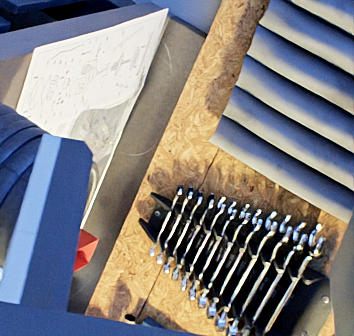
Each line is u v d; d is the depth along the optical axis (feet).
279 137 3.488
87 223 4.207
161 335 0.322
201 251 3.892
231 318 3.926
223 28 3.605
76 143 0.513
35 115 3.189
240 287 3.776
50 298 0.382
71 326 0.317
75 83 3.314
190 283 3.974
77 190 0.470
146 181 3.943
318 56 3.419
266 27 3.447
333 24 3.320
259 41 3.455
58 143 0.509
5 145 2.571
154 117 3.908
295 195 3.647
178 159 3.845
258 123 3.507
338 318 0.534
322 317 3.713
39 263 0.403
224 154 3.743
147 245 4.024
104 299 4.207
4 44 2.911
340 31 3.345
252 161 3.559
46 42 3.053
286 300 3.680
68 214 0.445
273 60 3.424
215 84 3.682
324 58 3.364
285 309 3.781
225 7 3.578
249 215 3.667
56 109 3.295
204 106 3.729
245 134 3.589
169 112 3.869
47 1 3.403
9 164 2.540
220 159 3.757
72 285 4.339
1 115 2.676
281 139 3.487
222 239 3.831
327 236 3.629
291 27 3.352
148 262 4.045
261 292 3.812
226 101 3.679
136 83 3.793
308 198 3.515
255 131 3.541
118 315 4.195
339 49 3.297
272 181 3.677
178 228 3.914
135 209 4.005
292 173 3.520
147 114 3.919
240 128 3.609
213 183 3.800
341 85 3.343
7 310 0.317
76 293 4.341
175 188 3.887
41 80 3.095
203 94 3.717
